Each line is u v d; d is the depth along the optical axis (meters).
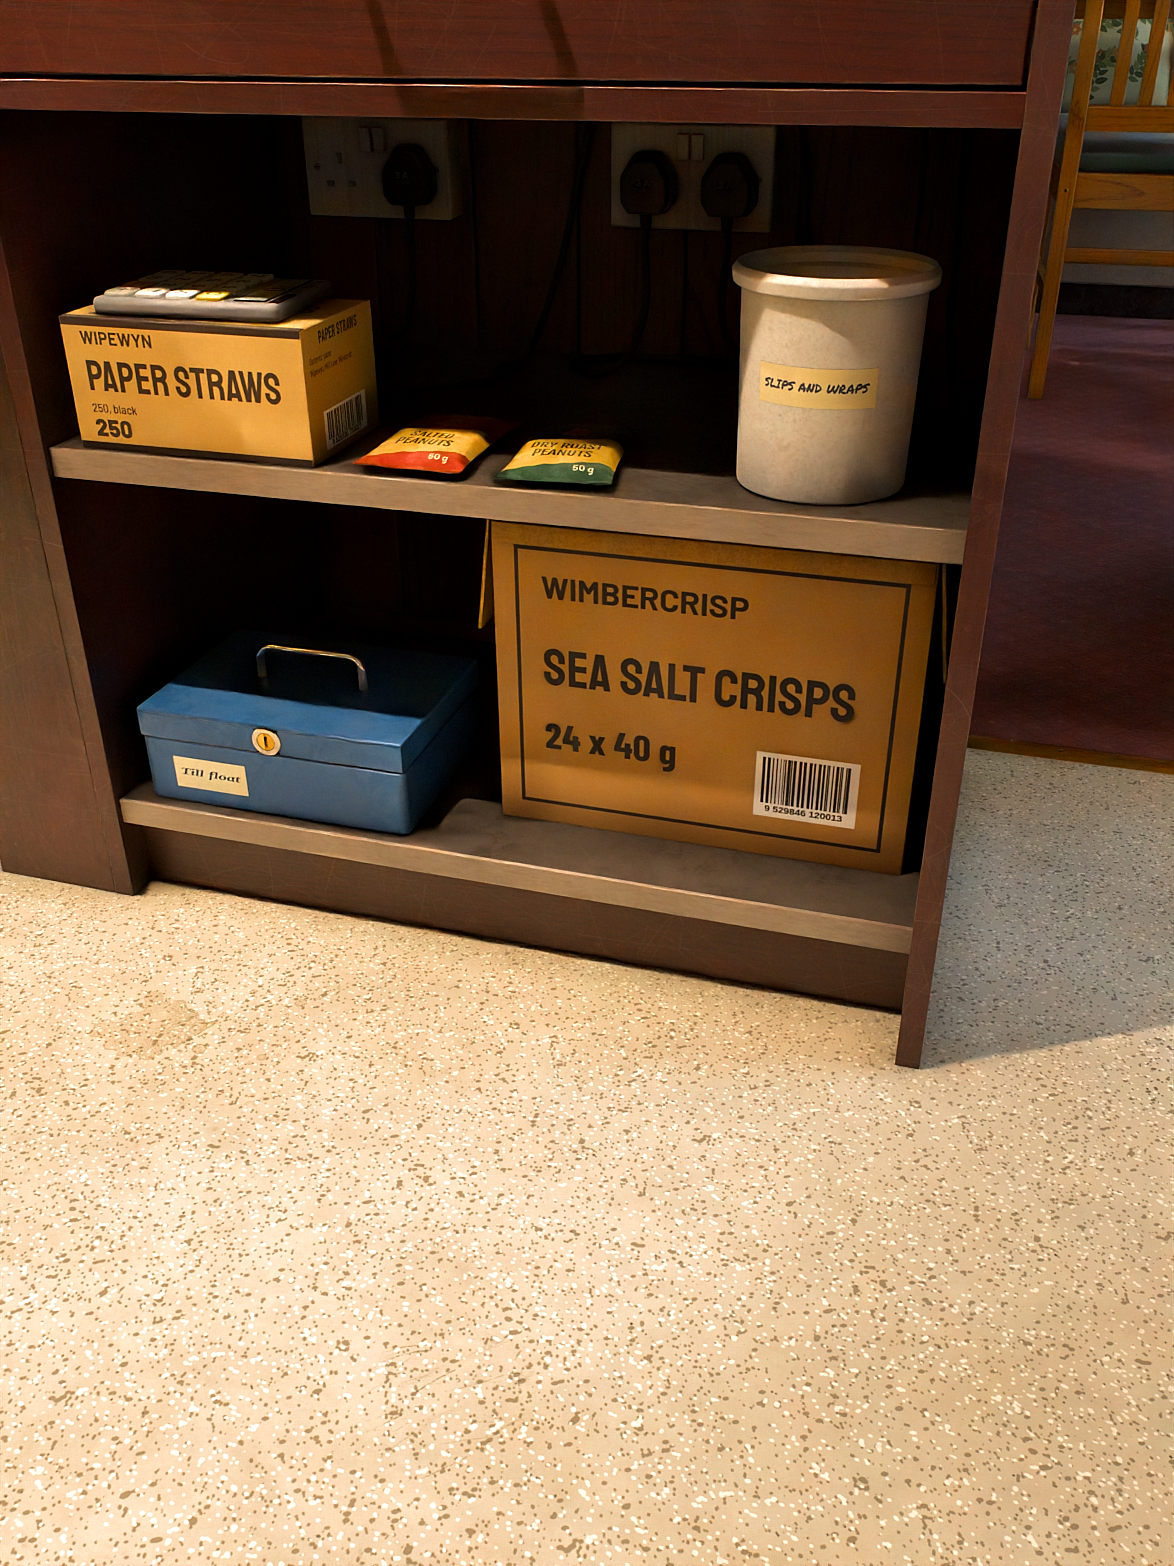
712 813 1.162
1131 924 1.249
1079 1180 0.983
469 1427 0.818
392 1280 0.911
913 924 1.023
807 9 0.791
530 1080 1.076
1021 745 1.534
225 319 1.017
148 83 0.923
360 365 1.092
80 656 1.176
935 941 1.023
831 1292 0.900
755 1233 0.943
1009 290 0.799
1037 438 2.579
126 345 1.039
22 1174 0.994
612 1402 0.832
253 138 1.311
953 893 1.293
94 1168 0.998
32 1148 1.016
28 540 1.134
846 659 1.061
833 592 1.038
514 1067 1.089
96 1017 1.144
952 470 1.029
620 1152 1.009
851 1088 1.066
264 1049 1.109
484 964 1.203
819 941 1.135
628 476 1.021
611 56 0.833
